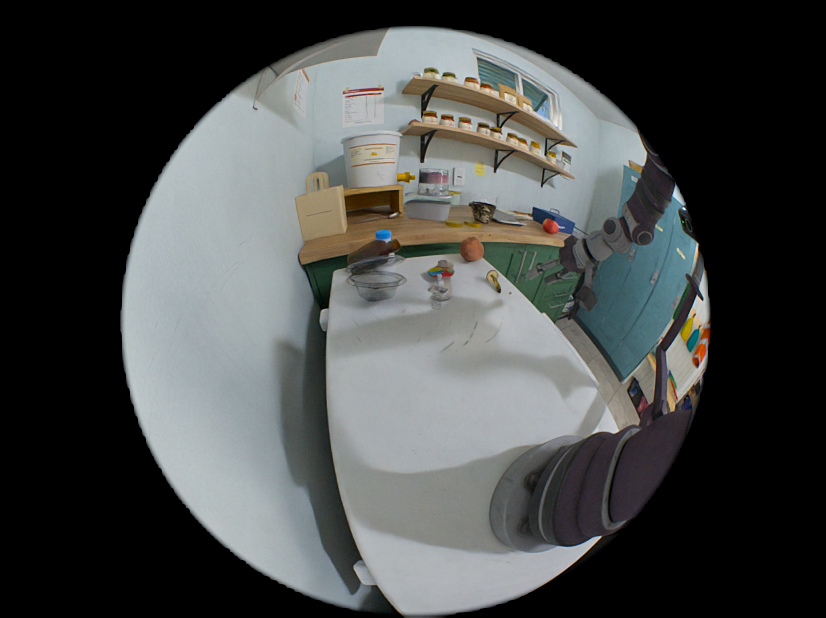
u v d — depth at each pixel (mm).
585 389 241
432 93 413
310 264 562
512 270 838
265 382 246
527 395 252
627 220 94
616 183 689
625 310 920
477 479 170
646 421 68
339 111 458
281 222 373
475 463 187
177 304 74
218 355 143
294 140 333
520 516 96
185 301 88
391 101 483
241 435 138
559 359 296
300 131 353
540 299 1081
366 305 401
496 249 731
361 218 743
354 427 222
